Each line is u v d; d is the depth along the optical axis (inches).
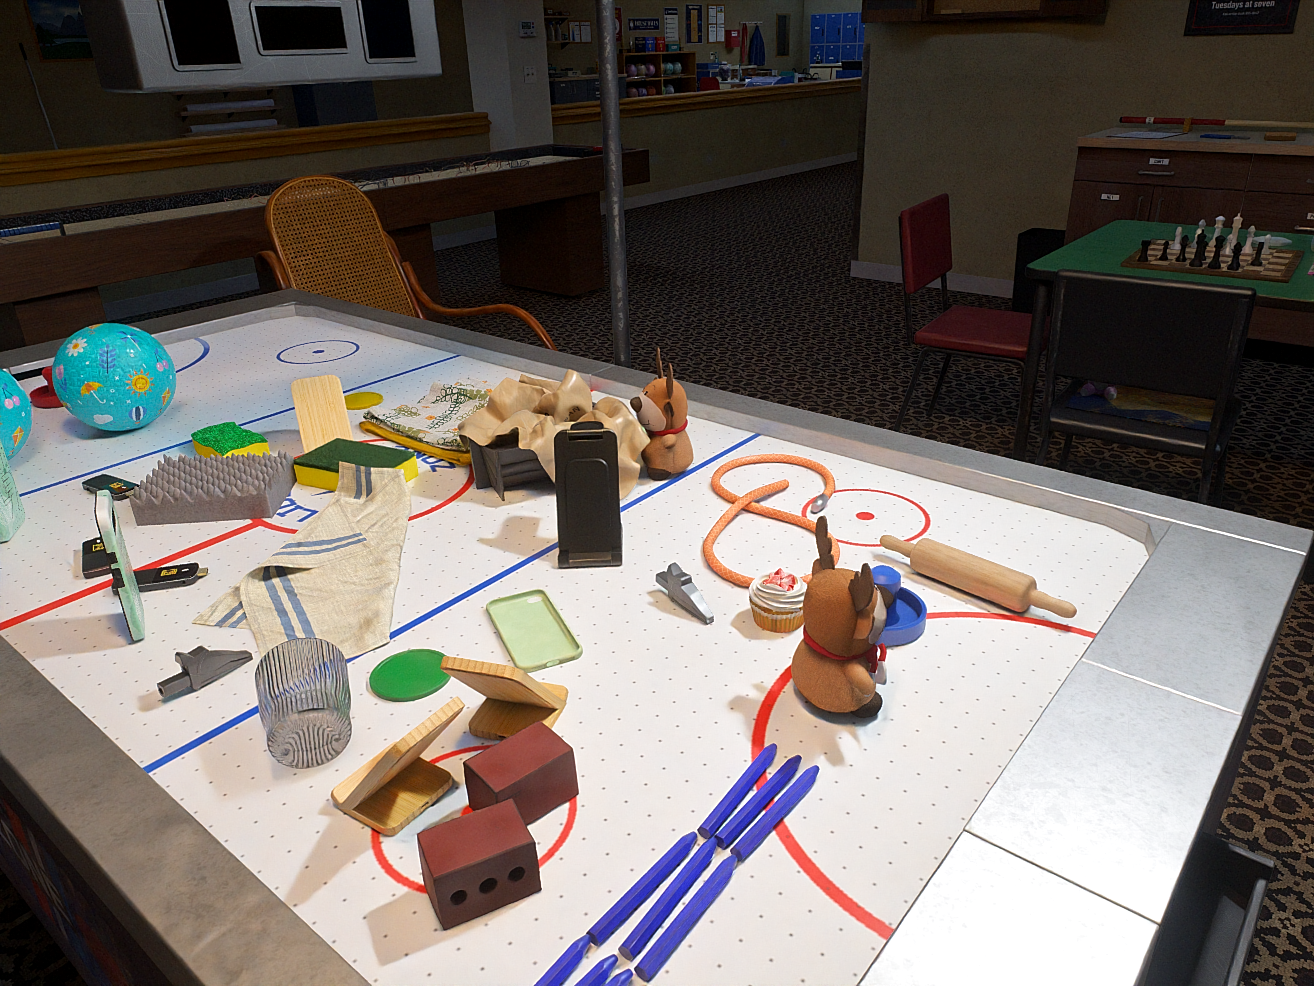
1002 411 143.66
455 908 26.37
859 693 33.49
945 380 157.23
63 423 64.37
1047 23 181.67
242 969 24.25
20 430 56.16
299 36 43.08
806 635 33.97
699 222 300.87
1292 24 158.07
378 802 30.60
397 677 36.98
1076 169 168.50
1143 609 38.17
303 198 115.40
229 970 24.23
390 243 123.68
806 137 404.86
